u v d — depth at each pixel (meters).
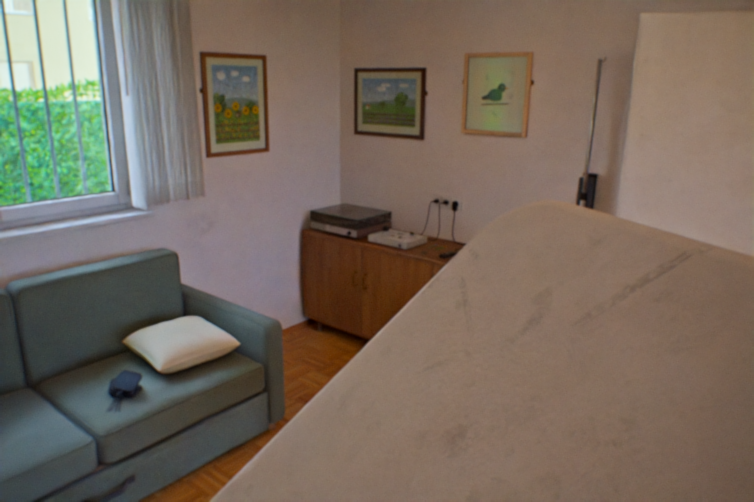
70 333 2.663
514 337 0.154
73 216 2.939
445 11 3.432
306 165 3.964
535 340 0.148
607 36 2.889
